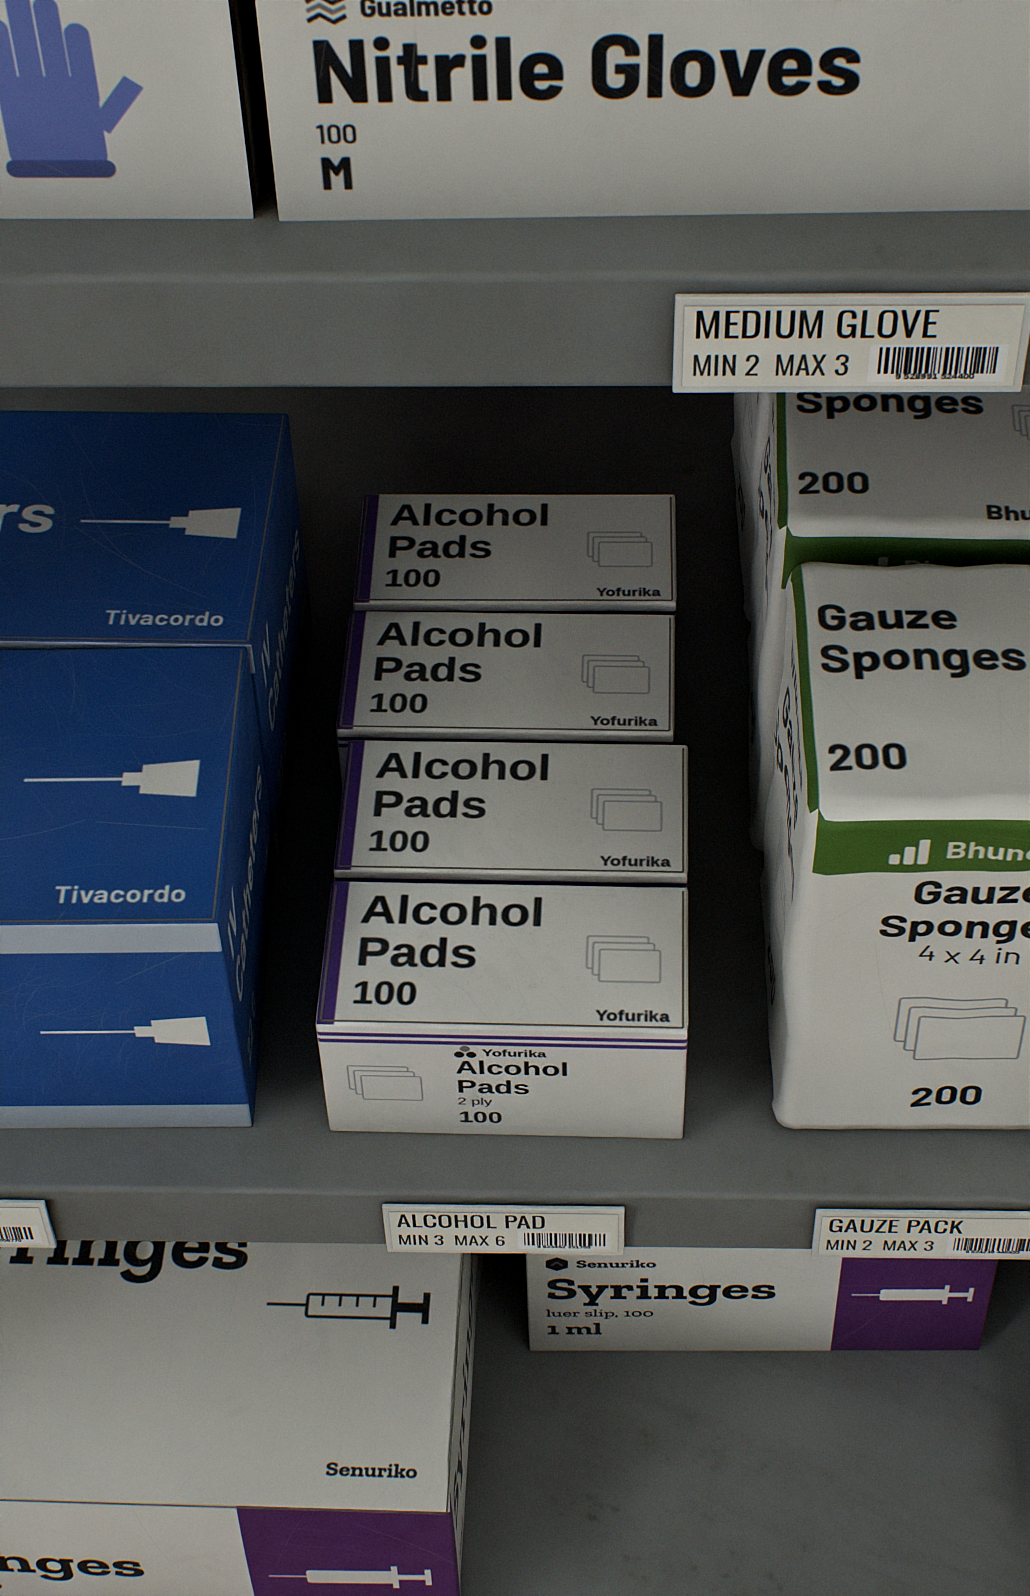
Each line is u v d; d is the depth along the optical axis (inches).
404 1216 31.58
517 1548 43.56
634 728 33.36
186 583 32.79
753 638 36.36
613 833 32.21
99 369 22.21
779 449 31.46
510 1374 45.70
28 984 30.03
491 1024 30.34
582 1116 31.54
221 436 34.62
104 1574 41.29
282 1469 39.88
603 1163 31.62
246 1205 31.74
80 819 30.25
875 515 30.46
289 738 35.56
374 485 39.80
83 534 33.45
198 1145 31.97
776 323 21.46
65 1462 40.07
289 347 21.97
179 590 32.71
